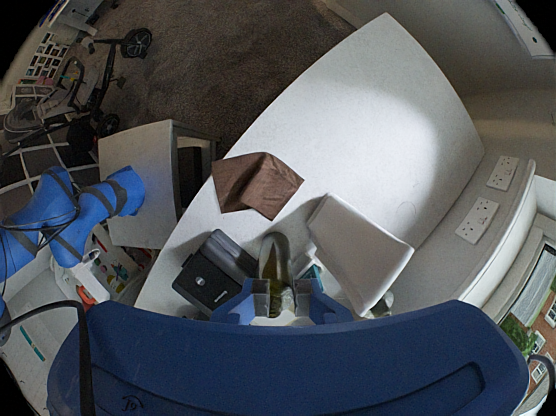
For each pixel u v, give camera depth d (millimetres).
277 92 1005
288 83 988
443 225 465
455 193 447
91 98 816
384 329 63
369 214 463
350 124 398
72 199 273
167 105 992
